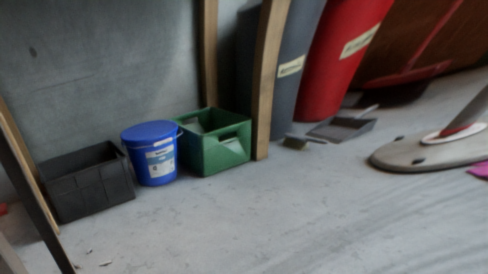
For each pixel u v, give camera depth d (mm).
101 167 1289
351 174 1283
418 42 1804
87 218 1387
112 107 1589
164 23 1467
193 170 1562
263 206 1211
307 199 1195
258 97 1320
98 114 1582
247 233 1096
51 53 1356
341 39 1571
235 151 1466
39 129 1509
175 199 1380
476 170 1119
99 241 1226
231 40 1639
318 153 1488
